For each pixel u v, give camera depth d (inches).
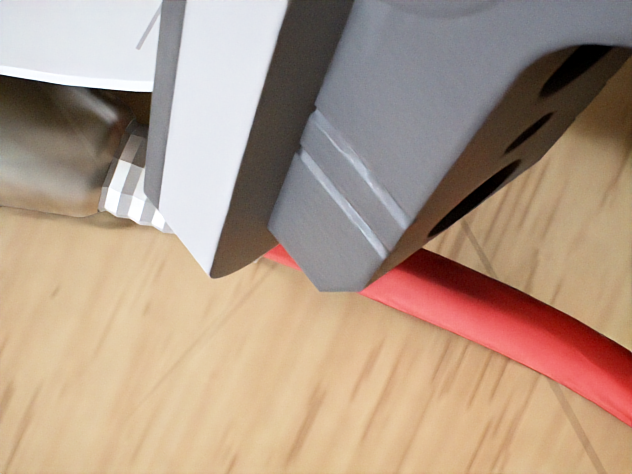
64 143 3.19
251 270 3.70
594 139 3.87
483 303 3.41
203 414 3.65
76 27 2.64
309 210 2.21
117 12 2.66
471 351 3.76
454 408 3.74
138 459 3.61
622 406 3.49
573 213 3.84
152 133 2.22
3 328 3.60
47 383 3.60
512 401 3.76
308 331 3.71
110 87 2.74
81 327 3.62
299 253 2.39
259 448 3.66
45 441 3.58
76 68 2.63
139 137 3.30
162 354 3.65
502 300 3.43
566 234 3.83
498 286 3.46
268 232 2.53
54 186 3.24
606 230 3.85
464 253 3.79
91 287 3.64
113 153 3.26
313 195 2.15
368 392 3.71
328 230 2.19
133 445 3.61
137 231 3.67
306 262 2.39
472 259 3.79
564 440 3.77
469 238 3.79
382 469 3.70
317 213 2.18
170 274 3.67
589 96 2.07
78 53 2.64
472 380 3.76
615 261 3.84
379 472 3.70
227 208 2.11
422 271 3.40
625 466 3.79
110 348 3.63
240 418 3.66
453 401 3.74
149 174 2.41
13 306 3.61
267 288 3.70
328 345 3.71
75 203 3.30
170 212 2.44
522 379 3.77
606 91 3.89
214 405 3.65
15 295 3.61
